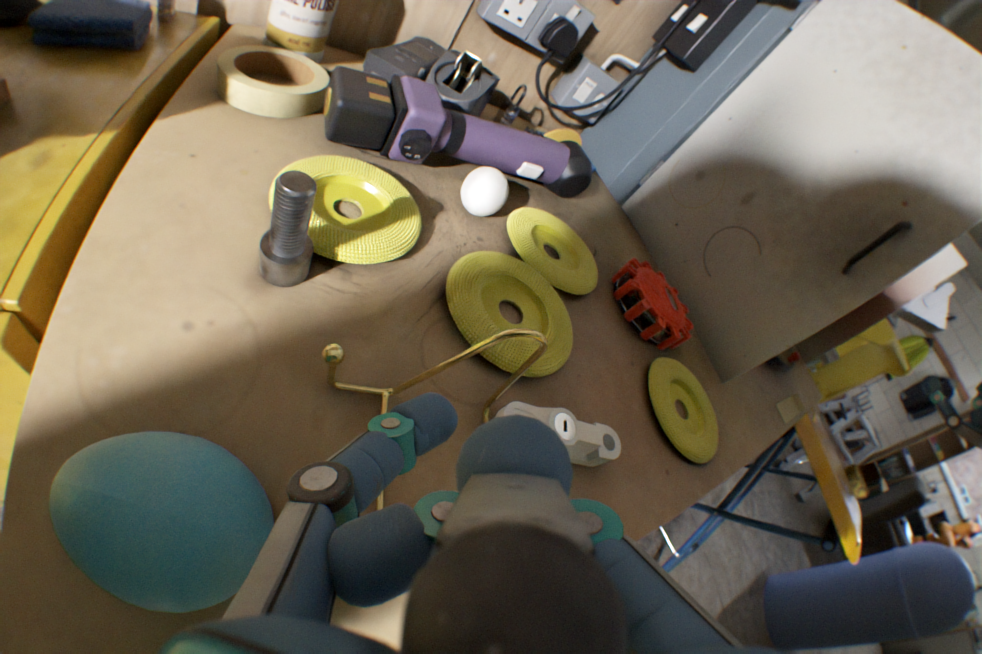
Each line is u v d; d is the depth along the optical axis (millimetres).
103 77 182
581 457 219
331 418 164
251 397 148
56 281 130
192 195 183
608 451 218
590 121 572
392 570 54
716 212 415
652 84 496
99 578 57
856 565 1160
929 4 388
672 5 436
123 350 123
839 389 2826
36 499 75
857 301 274
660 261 487
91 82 174
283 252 172
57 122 145
